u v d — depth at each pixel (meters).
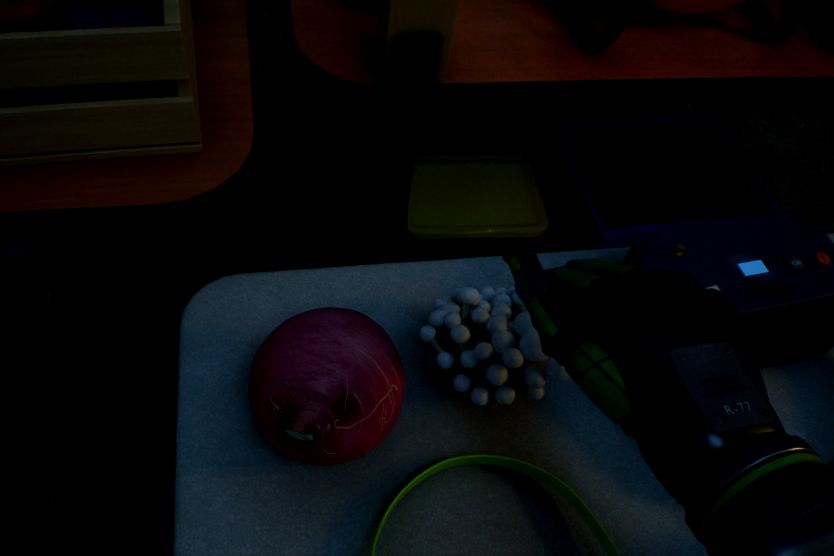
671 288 0.330
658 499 0.478
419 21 0.645
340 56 0.717
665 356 0.307
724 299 0.344
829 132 1.920
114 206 0.572
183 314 0.522
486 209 1.414
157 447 1.212
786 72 0.791
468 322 0.498
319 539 0.437
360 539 0.440
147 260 0.945
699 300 0.329
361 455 0.433
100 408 1.242
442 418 0.494
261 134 0.643
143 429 1.228
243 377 0.495
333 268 0.561
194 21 0.723
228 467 0.457
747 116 1.619
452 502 0.460
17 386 1.248
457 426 0.492
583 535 0.458
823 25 0.852
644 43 0.791
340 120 1.745
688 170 1.689
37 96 0.559
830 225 1.696
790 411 0.530
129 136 0.586
